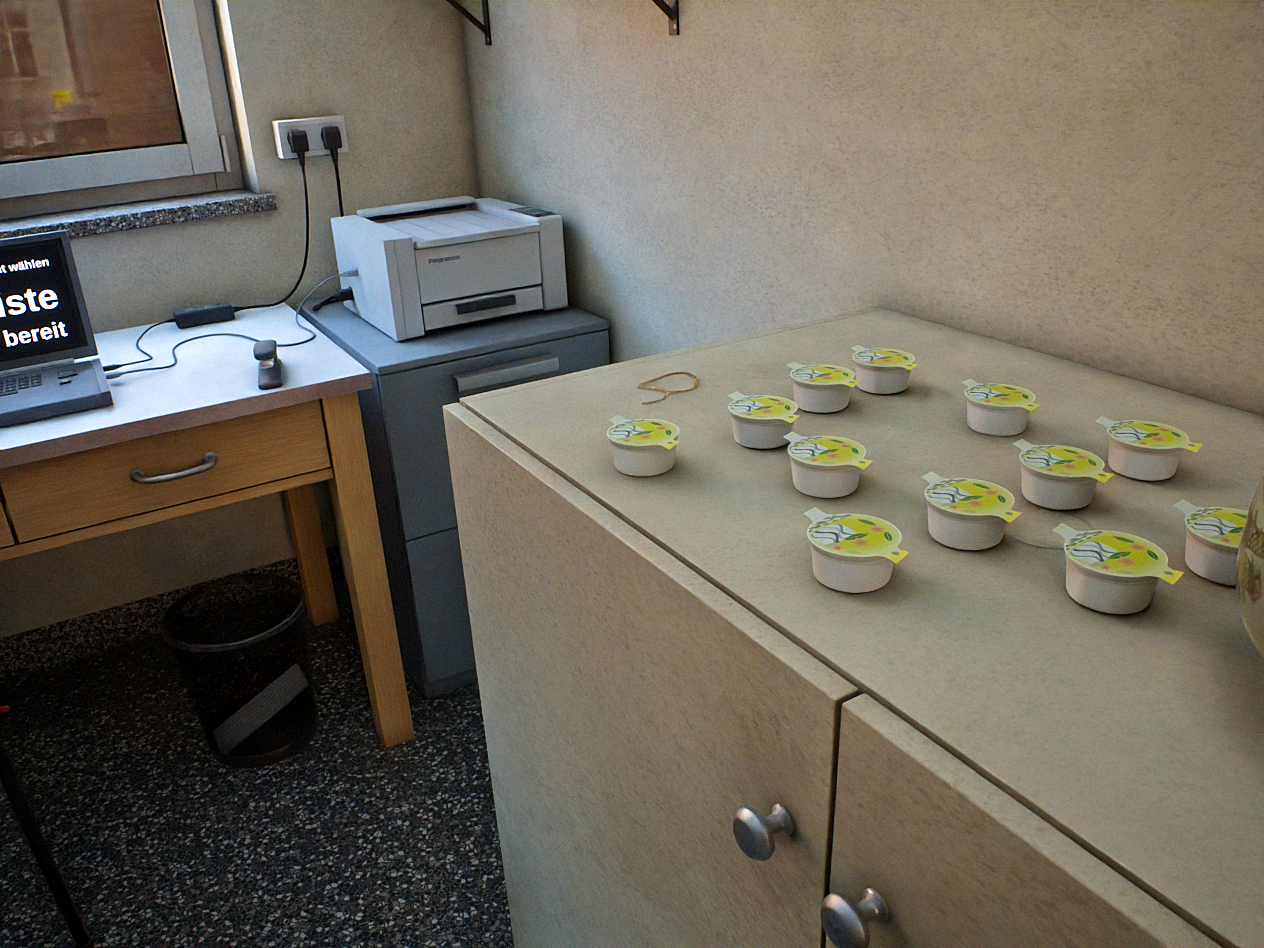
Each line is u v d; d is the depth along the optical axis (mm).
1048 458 738
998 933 471
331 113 2103
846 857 572
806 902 624
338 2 2034
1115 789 463
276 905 1537
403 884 1569
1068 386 976
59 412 1468
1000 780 474
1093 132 961
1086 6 932
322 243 2187
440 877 1580
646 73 1609
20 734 1957
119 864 1625
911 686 545
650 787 795
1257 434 845
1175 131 889
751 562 682
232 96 2094
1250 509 495
